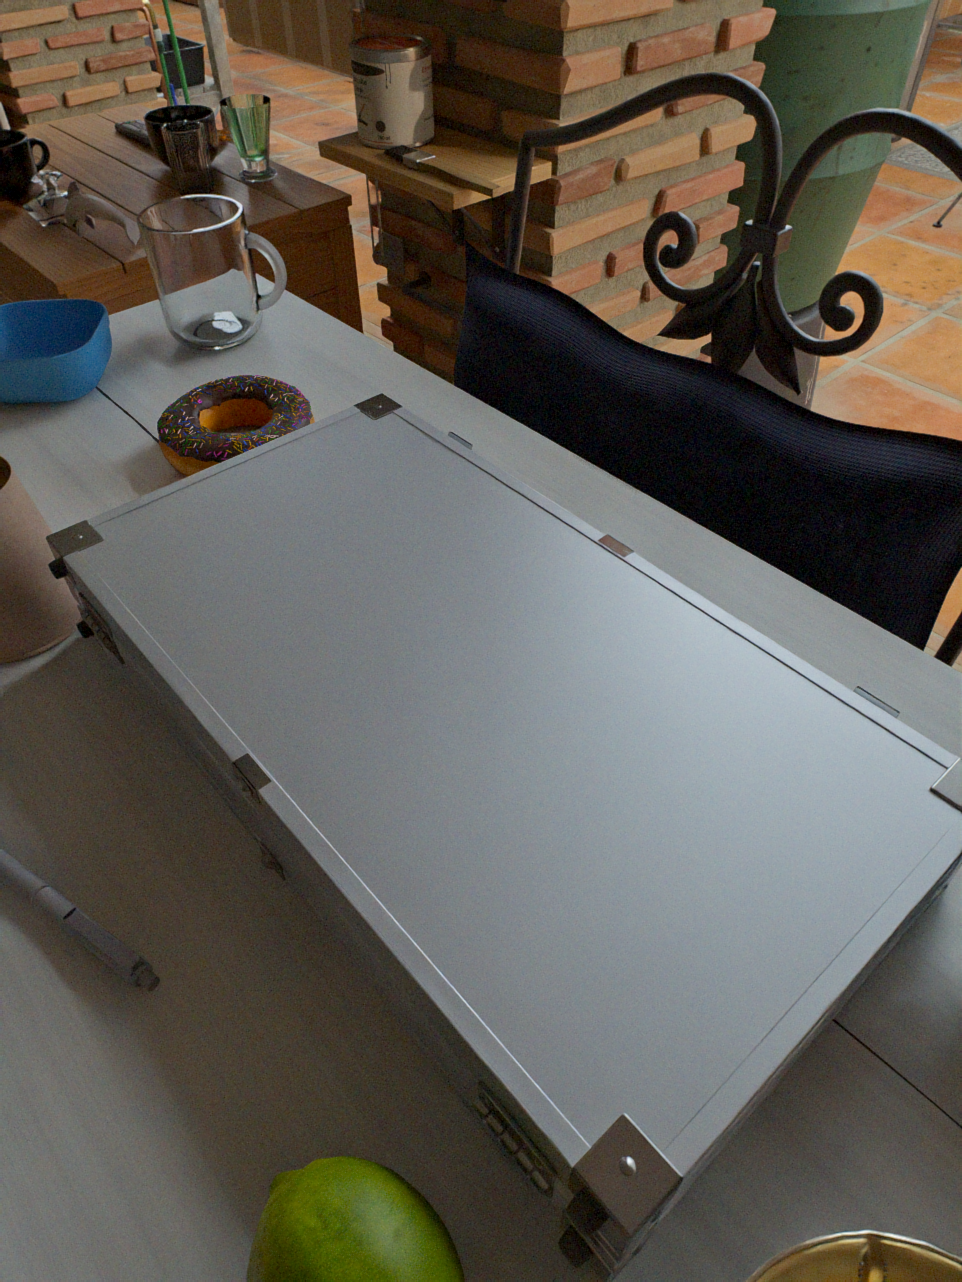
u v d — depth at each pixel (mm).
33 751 424
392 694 361
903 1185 290
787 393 1891
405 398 656
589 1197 236
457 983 275
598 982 274
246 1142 302
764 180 563
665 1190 233
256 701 359
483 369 692
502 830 314
